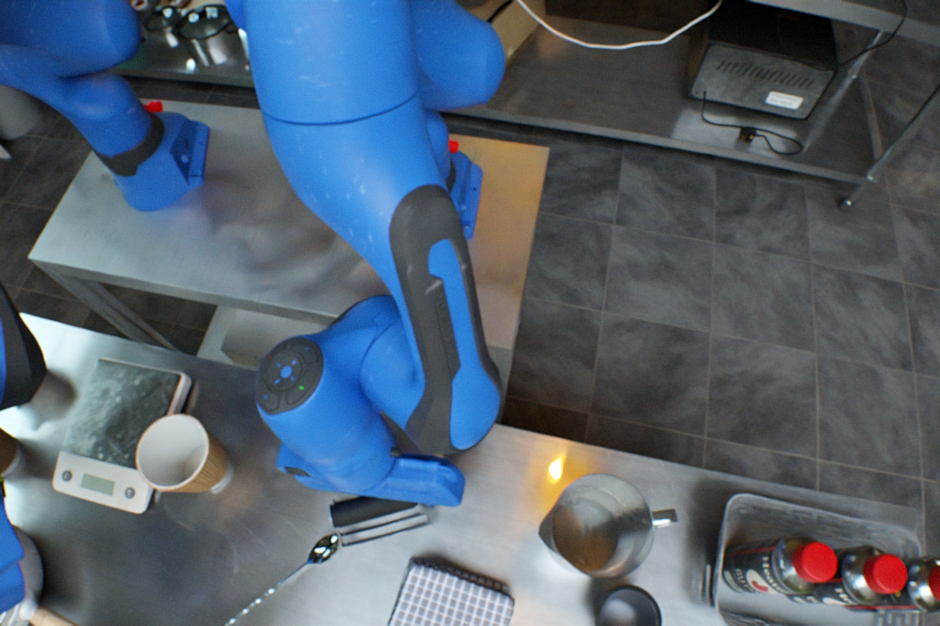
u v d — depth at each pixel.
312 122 0.335
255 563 0.762
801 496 0.768
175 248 0.973
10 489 0.815
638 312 1.782
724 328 1.746
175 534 0.782
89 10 0.682
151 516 0.793
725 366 1.692
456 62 0.609
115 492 0.793
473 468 0.807
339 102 0.327
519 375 1.707
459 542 0.765
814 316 1.750
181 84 2.335
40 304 1.890
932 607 0.541
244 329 1.533
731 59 1.697
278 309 0.935
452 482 0.616
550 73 1.980
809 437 1.584
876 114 2.122
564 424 1.636
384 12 0.312
